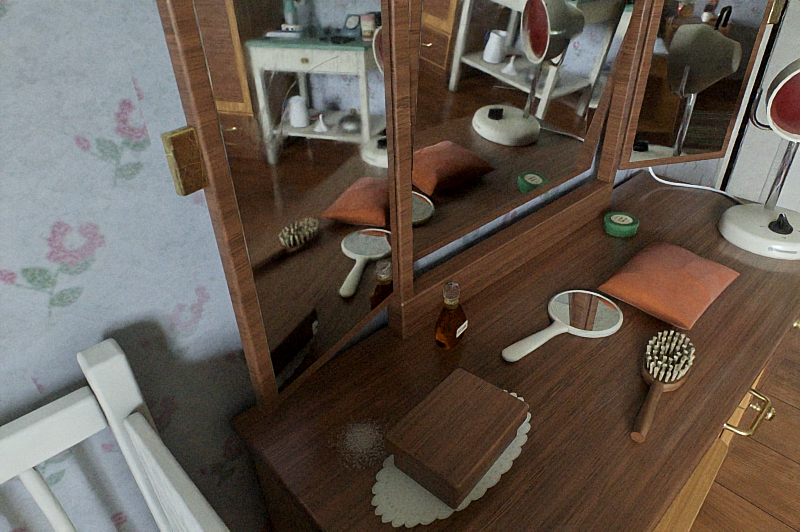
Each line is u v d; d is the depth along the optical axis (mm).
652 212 1134
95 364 480
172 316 586
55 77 429
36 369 507
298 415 679
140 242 530
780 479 1402
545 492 579
